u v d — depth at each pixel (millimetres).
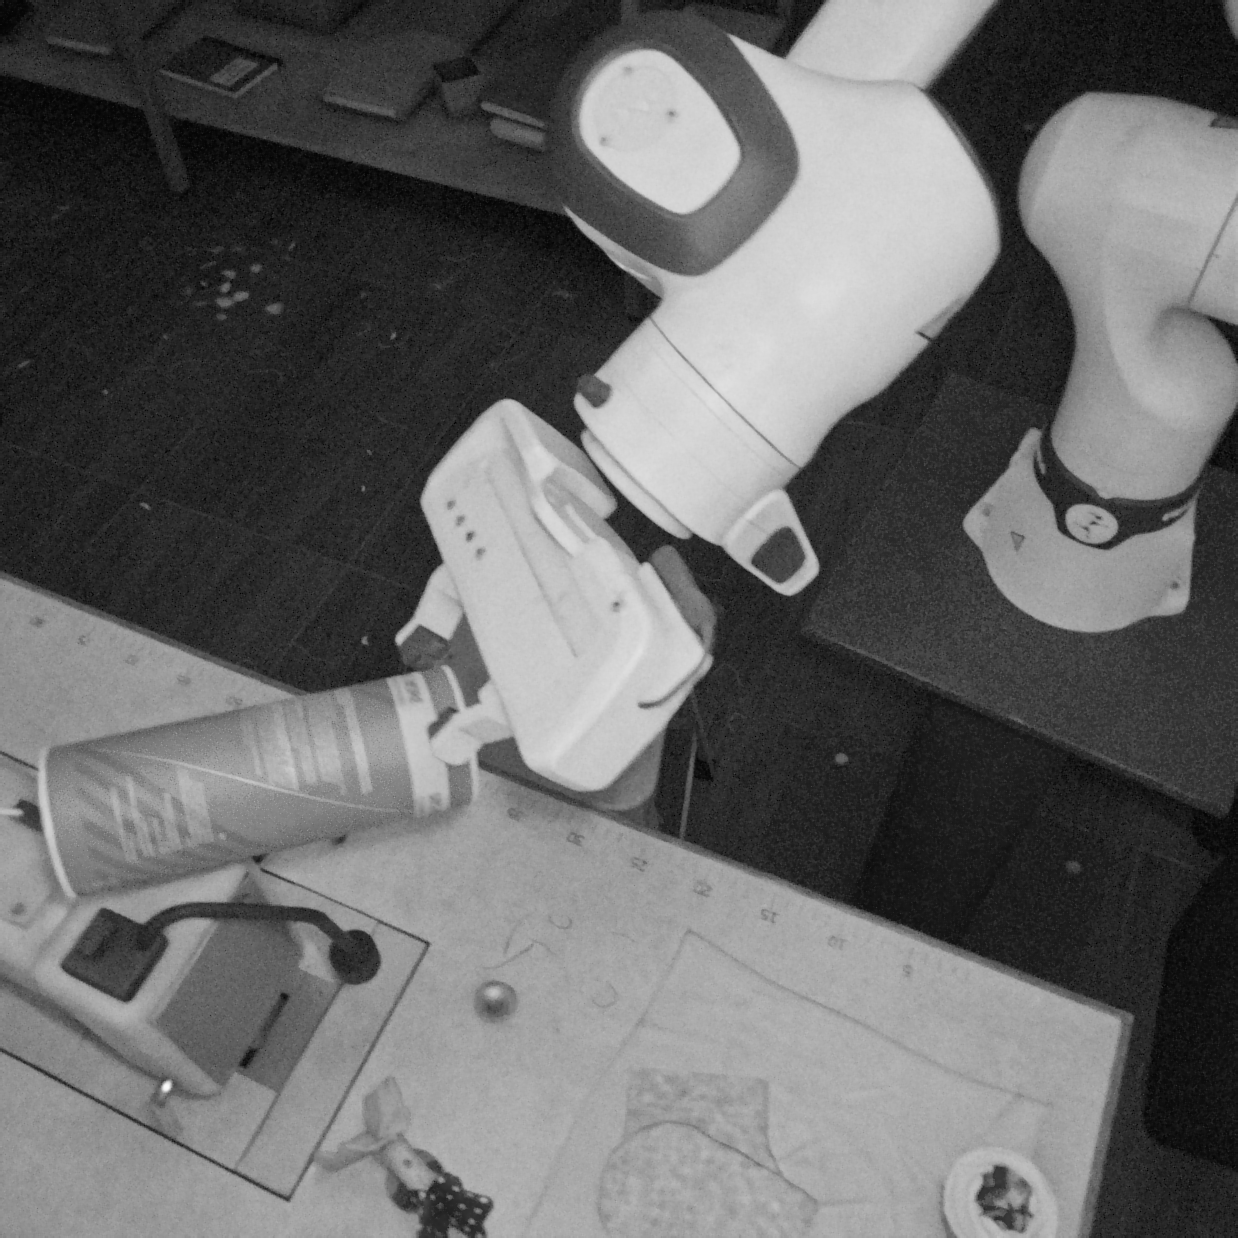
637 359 468
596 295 2397
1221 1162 1424
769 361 450
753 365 450
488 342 2320
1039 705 912
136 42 2335
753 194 438
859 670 1865
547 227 2528
